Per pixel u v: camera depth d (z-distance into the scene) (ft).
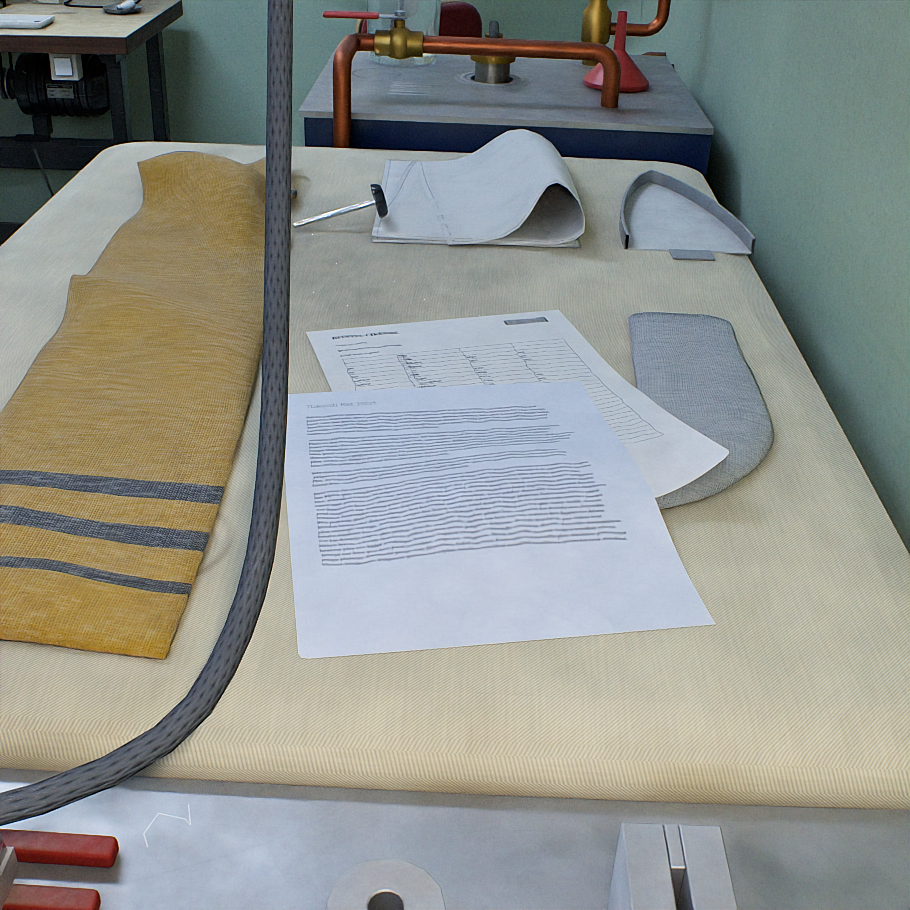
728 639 1.920
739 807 1.718
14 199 11.318
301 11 10.333
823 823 1.694
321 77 5.064
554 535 2.131
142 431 2.436
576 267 3.388
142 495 2.222
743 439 2.434
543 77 5.210
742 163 4.565
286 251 1.591
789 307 3.816
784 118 3.960
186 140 10.970
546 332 2.959
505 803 1.713
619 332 2.993
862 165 3.139
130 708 1.746
